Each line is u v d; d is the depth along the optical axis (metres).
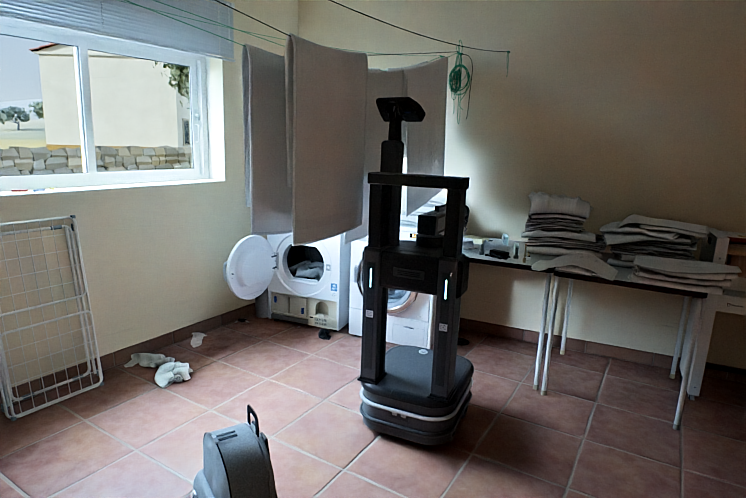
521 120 3.322
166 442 2.242
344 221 2.295
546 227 3.009
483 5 3.294
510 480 2.067
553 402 2.721
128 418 2.420
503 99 3.348
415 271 2.130
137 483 1.966
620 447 2.318
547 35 3.158
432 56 3.505
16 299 2.453
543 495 1.981
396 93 2.757
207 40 3.173
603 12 2.998
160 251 3.141
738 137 2.813
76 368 2.760
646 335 3.218
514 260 2.840
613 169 3.131
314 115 1.986
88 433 2.282
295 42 1.830
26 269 2.475
